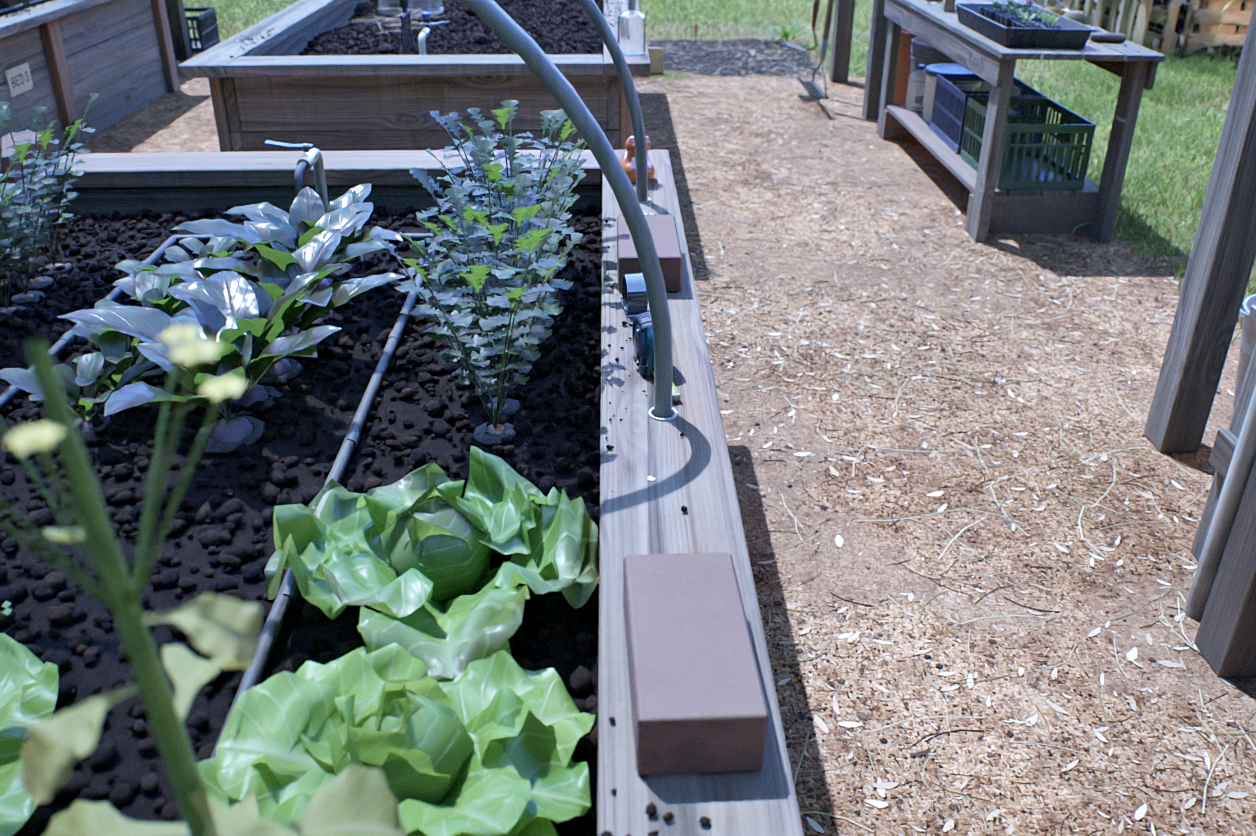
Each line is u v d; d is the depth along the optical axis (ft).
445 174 6.990
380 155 7.237
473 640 2.940
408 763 2.481
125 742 2.975
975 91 13.708
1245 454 5.421
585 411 4.587
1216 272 6.888
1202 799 4.794
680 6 27.199
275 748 2.624
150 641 1.233
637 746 2.427
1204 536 6.330
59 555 1.148
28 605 3.470
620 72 5.945
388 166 6.996
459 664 2.924
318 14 13.504
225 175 6.961
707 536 3.321
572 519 3.356
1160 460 7.456
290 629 3.401
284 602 3.405
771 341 9.176
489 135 5.916
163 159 7.161
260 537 3.854
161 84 17.794
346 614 3.478
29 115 13.630
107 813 1.429
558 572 3.269
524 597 2.958
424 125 10.769
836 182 13.398
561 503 3.350
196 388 4.185
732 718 2.392
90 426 4.489
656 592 2.777
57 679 2.970
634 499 3.503
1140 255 11.171
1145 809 4.746
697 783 2.451
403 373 4.927
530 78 10.567
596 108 10.722
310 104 10.643
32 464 4.206
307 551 3.388
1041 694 5.404
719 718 2.391
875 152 14.706
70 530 1.174
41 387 1.031
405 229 6.707
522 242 4.480
